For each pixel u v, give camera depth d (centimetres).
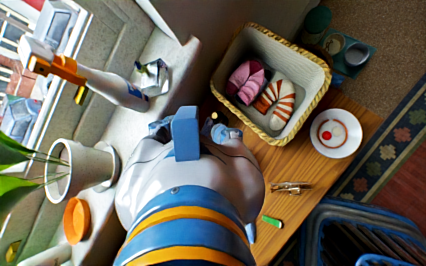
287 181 41.1
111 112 45.4
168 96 37.6
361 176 90.3
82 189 35.5
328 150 37.3
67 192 31.4
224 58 42.2
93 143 46.2
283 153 42.5
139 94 35.9
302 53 33.8
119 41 37.1
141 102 36.6
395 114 86.6
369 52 94.1
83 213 43.4
